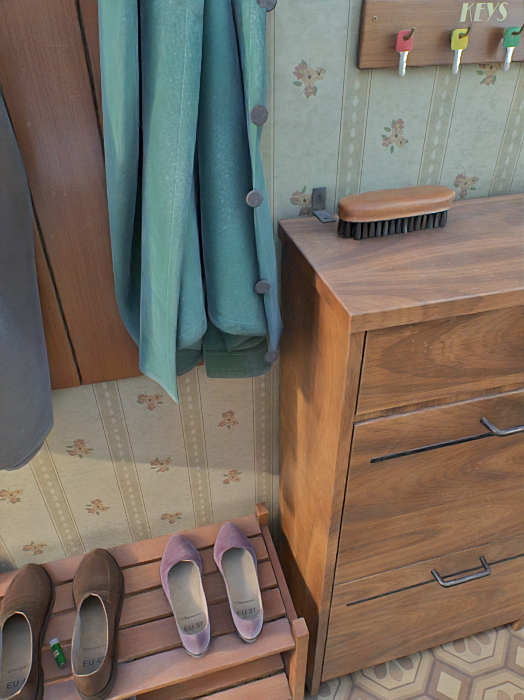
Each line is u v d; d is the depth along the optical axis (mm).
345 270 613
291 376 835
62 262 695
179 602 931
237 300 593
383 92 694
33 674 807
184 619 897
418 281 590
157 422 916
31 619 872
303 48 638
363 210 661
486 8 656
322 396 694
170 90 469
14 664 847
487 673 1156
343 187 757
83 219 671
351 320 538
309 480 831
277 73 646
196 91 471
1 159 540
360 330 548
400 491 762
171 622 923
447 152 770
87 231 681
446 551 907
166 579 958
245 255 576
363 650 1052
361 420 655
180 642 897
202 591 929
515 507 884
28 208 594
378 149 738
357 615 955
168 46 454
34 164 619
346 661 1060
